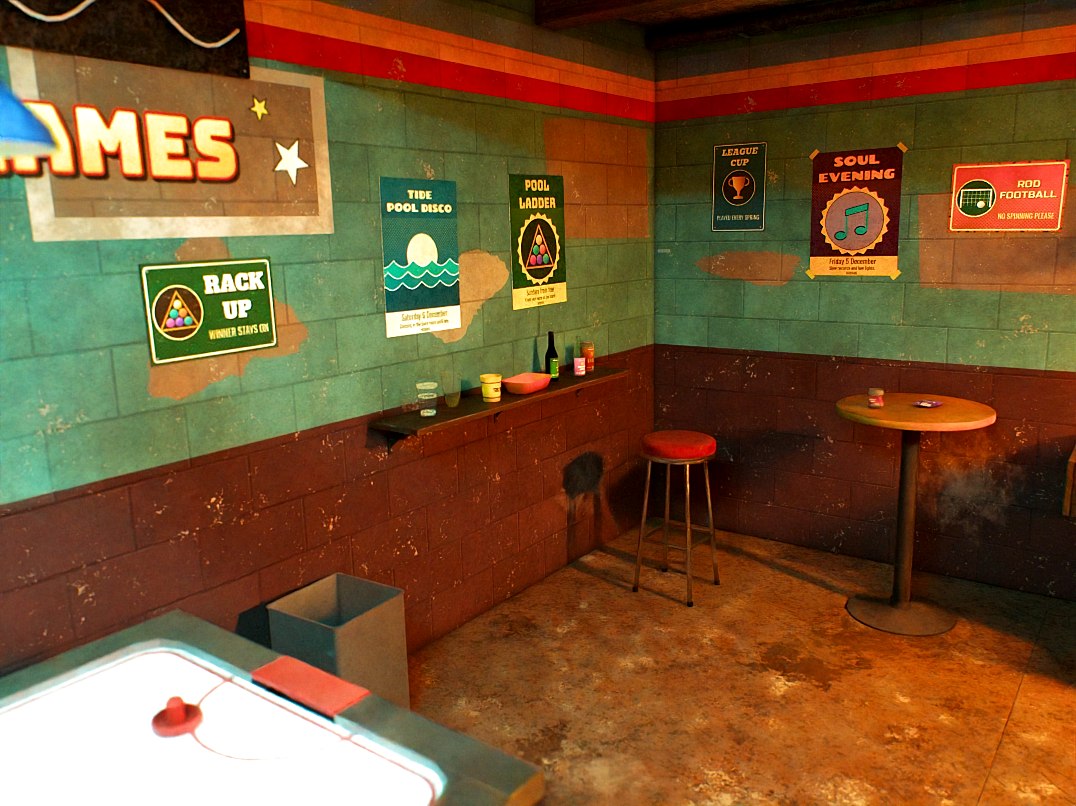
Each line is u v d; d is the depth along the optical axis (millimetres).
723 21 4275
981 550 4072
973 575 4113
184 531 2660
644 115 4600
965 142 3810
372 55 3065
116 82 2354
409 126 3243
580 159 4163
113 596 2498
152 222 2476
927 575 4200
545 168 3947
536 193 3908
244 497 2823
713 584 4158
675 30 4427
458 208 3506
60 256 2284
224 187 2649
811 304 4352
